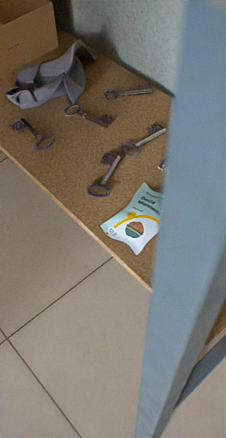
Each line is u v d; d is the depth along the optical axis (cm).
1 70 111.4
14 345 88.0
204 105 12.6
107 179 87.8
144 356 36.1
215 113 12.5
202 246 17.6
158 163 91.3
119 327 89.6
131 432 77.2
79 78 105.4
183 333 25.3
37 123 100.7
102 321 90.6
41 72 106.0
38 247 102.8
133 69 114.8
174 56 99.6
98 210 84.0
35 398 81.4
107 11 109.4
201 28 11.1
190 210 16.7
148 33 102.1
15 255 101.6
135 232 78.7
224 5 10.1
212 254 17.3
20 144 96.5
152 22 98.9
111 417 78.9
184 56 12.1
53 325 90.4
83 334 89.0
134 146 93.7
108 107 103.5
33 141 96.9
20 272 98.7
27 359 86.1
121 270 98.1
